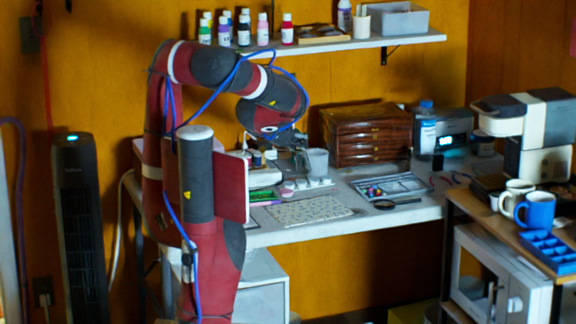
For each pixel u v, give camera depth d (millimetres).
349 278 3918
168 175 2569
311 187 3329
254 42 3369
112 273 3547
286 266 3808
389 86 3705
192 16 3376
